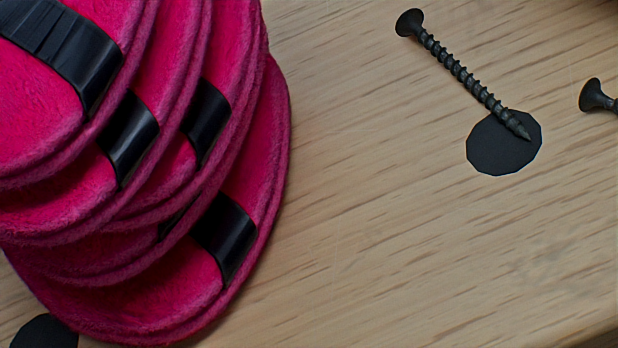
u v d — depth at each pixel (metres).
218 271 0.420
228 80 0.410
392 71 0.456
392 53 0.460
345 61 0.464
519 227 0.414
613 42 0.437
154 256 0.415
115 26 0.381
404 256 0.420
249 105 0.434
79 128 0.374
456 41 0.455
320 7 0.479
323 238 0.431
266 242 0.430
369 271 0.420
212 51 0.414
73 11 0.384
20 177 0.375
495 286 0.406
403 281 0.415
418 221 0.424
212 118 0.403
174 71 0.392
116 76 0.382
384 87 0.454
